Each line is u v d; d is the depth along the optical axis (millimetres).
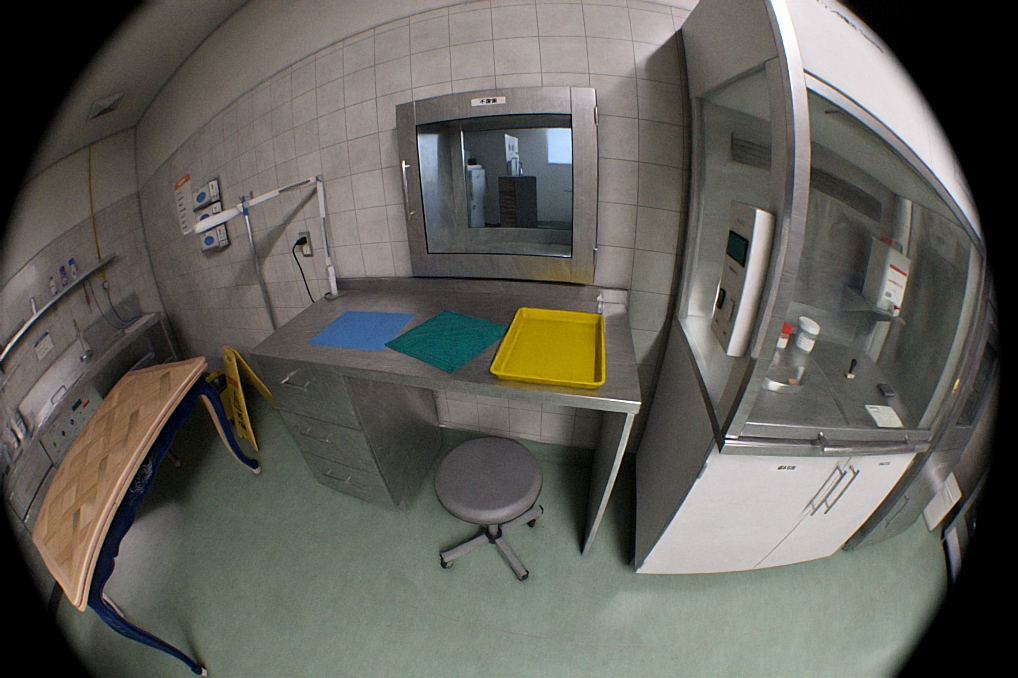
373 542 1297
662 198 915
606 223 1020
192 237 1515
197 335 2080
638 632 893
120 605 540
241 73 846
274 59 812
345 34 748
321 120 997
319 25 712
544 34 684
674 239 977
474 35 727
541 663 848
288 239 1358
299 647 826
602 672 782
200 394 1194
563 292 1176
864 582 578
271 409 2069
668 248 1000
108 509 455
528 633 956
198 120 1014
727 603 884
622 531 1288
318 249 1351
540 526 1357
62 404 713
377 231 1241
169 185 1314
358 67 845
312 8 645
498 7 640
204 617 787
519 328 1005
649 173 882
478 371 840
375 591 1099
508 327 1019
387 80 873
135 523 1061
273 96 936
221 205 1323
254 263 1403
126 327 1553
